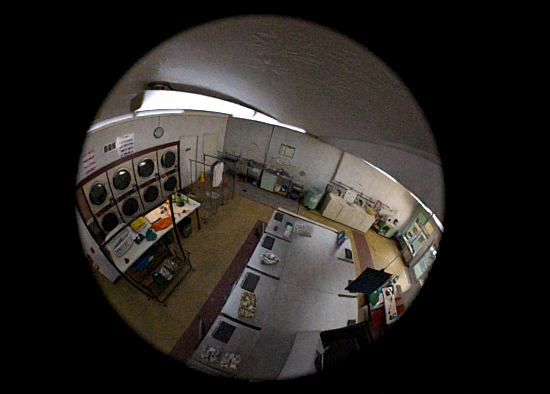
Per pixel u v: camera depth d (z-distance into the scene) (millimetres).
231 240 3223
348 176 4759
